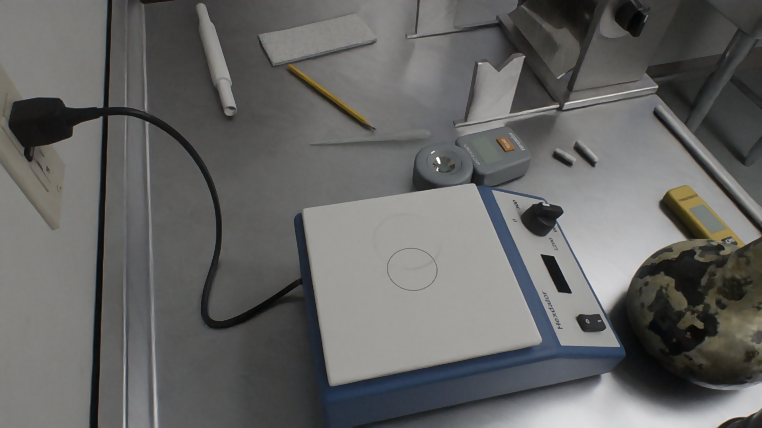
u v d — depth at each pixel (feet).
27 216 1.222
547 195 2.029
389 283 1.414
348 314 1.355
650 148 2.201
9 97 1.207
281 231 1.895
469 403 1.534
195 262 1.807
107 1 2.485
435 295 1.395
